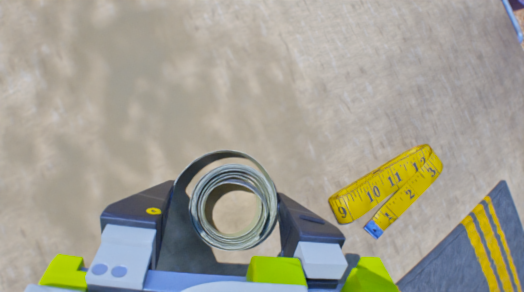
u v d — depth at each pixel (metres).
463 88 0.271
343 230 0.222
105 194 0.178
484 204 0.261
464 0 0.285
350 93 0.233
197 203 0.194
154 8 0.195
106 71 0.184
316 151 0.221
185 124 0.195
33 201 0.166
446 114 0.261
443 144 0.257
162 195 0.156
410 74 0.252
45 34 0.175
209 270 0.193
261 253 0.203
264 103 0.212
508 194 0.273
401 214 0.225
